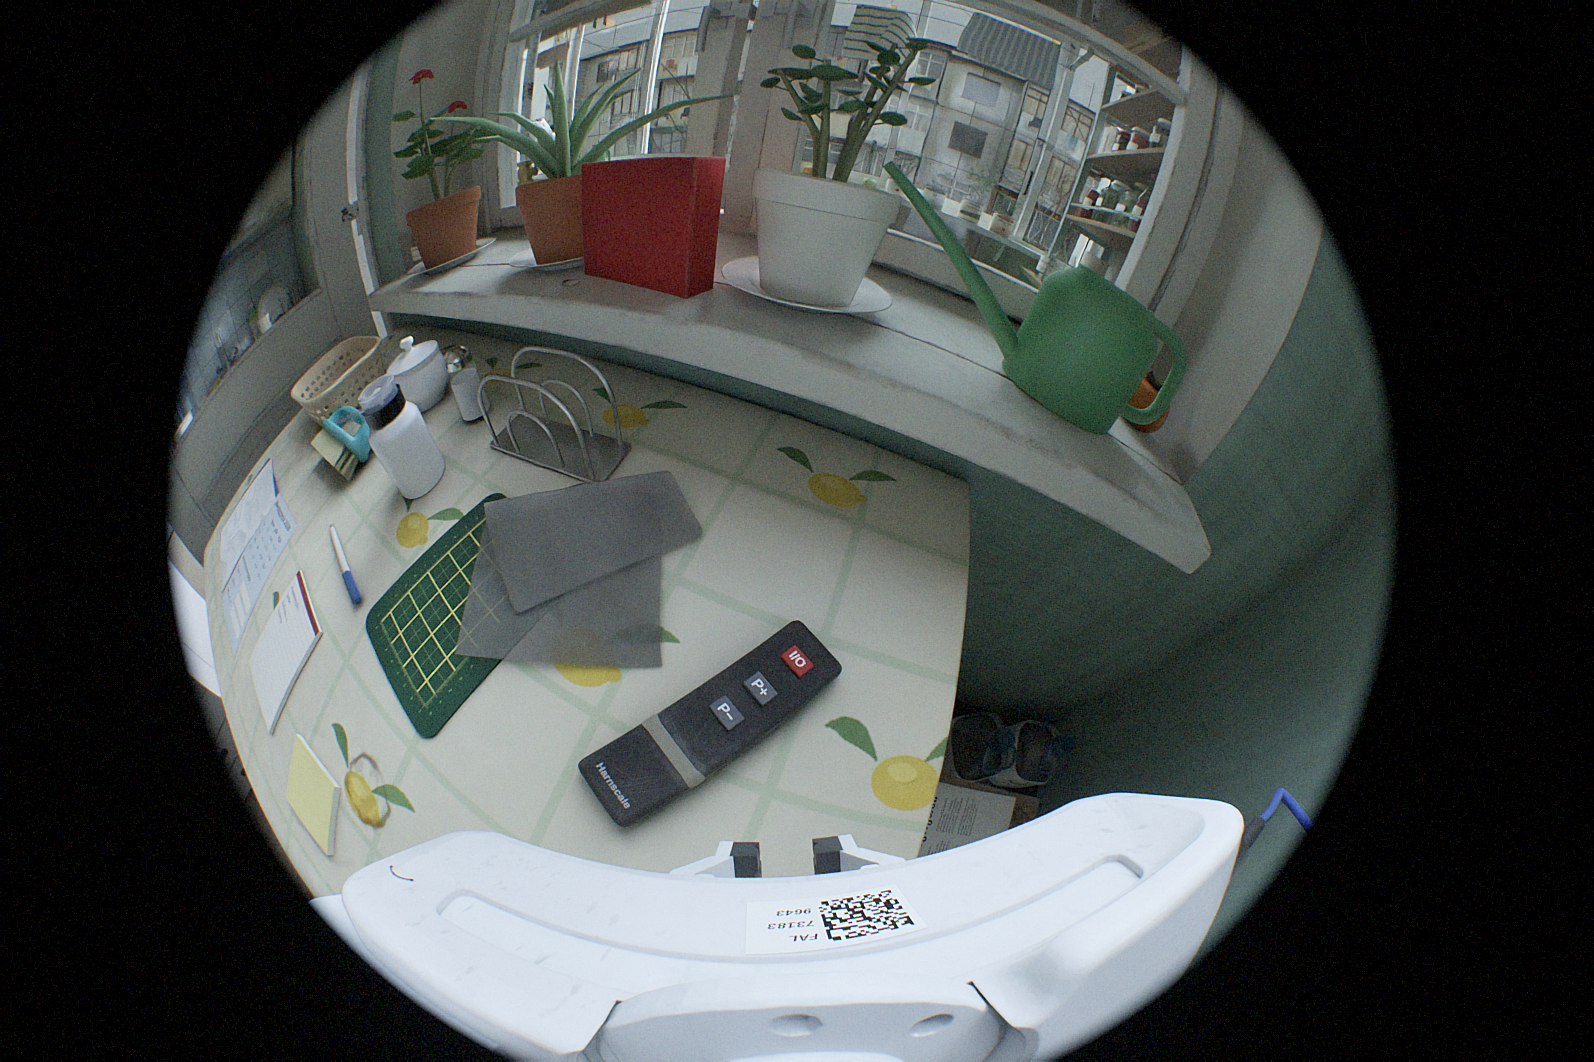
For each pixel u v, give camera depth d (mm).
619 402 374
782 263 267
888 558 302
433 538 238
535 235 288
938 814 404
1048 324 239
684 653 231
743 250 418
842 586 280
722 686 203
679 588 259
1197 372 252
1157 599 388
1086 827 53
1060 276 218
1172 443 298
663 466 327
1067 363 240
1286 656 179
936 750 208
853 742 209
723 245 427
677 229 243
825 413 398
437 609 203
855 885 60
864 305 299
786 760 197
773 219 239
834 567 289
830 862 92
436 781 131
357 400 304
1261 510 214
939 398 243
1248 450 195
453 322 467
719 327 260
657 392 393
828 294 285
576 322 287
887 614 270
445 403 342
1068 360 238
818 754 202
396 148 188
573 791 161
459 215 314
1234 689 277
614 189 234
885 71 171
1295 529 182
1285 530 196
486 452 305
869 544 308
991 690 747
